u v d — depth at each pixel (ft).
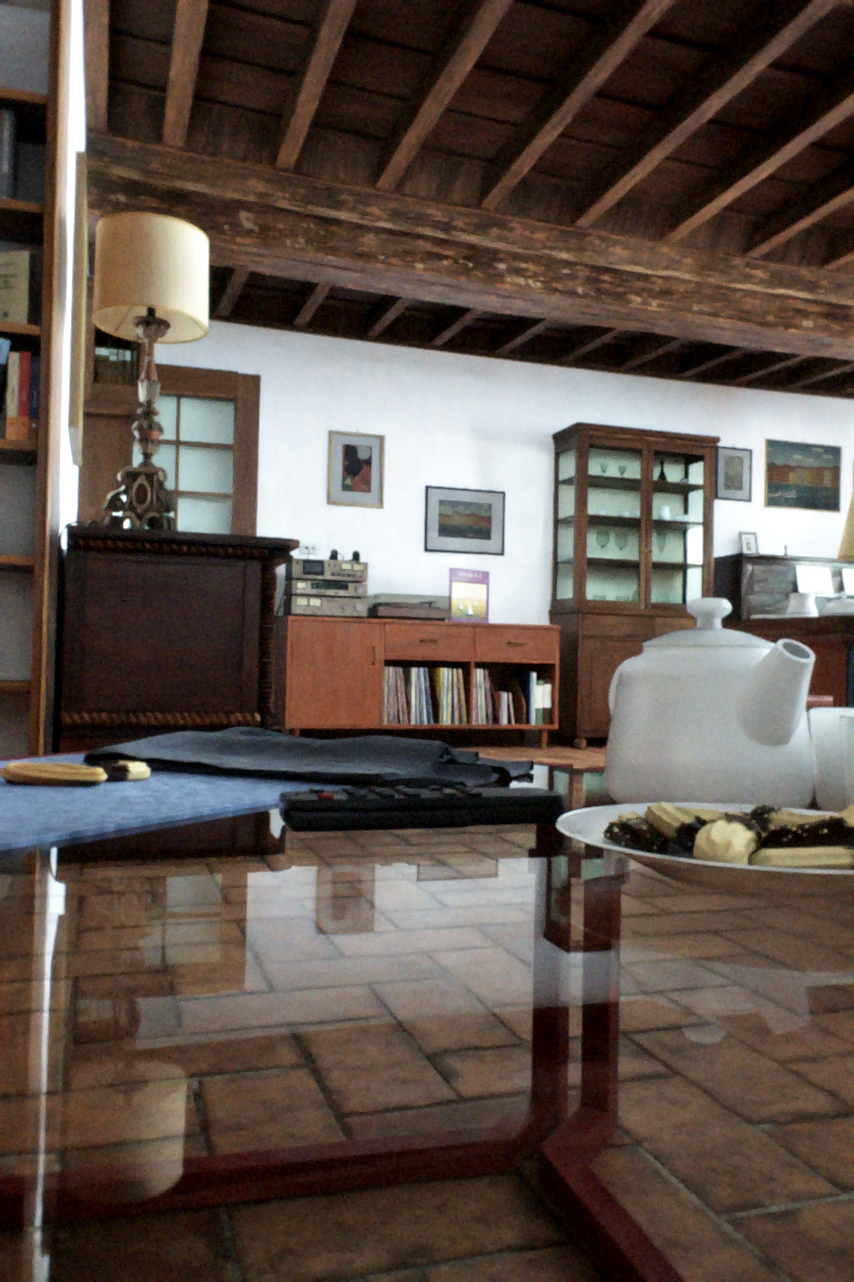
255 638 8.114
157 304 7.828
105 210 12.198
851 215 14.313
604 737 21.045
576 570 19.711
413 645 18.232
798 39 10.432
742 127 12.075
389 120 12.193
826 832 1.546
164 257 7.862
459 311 18.226
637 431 20.072
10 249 7.757
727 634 2.192
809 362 21.730
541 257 13.979
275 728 8.146
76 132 9.377
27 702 7.738
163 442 18.105
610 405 21.221
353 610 18.030
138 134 12.147
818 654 7.614
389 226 13.257
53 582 7.837
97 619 7.759
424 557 19.881
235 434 18.415
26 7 7.824
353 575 18.034
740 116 11.854
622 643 19.704
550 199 13.673
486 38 9.946
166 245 7.873
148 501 8.095
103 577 7.778
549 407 20.780
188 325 8.643
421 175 13.115
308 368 19.219
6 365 7.269
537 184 13.507
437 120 12.153
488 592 19.400
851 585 21.517
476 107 11.837
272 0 10.140
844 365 20.696
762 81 11.161
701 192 13.397
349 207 13.086
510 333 19.536
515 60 10.930
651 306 14.503
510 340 19.524
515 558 20.487
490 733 20.251
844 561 21.480
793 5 9.547
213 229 12.582
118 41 10.930
